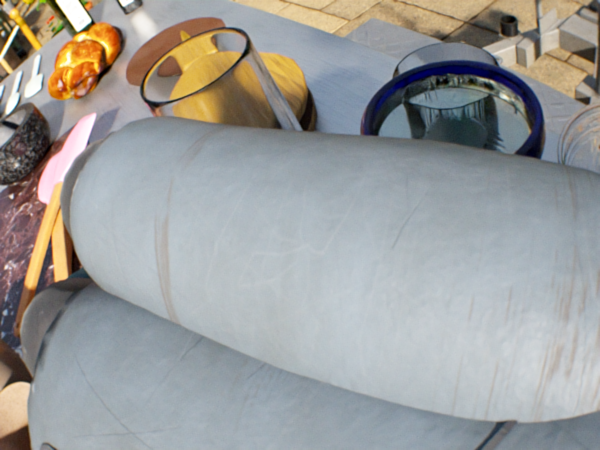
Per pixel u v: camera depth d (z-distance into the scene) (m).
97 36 0.760
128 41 0.821
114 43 0.765
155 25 0.818
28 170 0.633
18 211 0.600
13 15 2.149
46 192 0.541
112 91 0.705
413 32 1.011
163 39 0.690
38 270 0.468
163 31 0.710
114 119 0.642
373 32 1.064
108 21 0.965
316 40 0.573
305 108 0.445
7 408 0.320
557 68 1.739
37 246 0.481
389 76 0.479
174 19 0.799
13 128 0.678
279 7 2.903
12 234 0.571
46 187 0.548
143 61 0.667
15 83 0.970
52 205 0.499
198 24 0.674
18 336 0.435
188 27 0.682
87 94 0.742
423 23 2.246
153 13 0.869
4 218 0.607
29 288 0.455
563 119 0.717
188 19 0.773
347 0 2.657
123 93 0.684
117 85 0.712
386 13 2.419
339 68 0.518
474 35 2.052
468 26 2.110
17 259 0.531
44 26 5.454
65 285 0.054
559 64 1.748
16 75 1.041
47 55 1.015
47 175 0.565
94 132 0.644
